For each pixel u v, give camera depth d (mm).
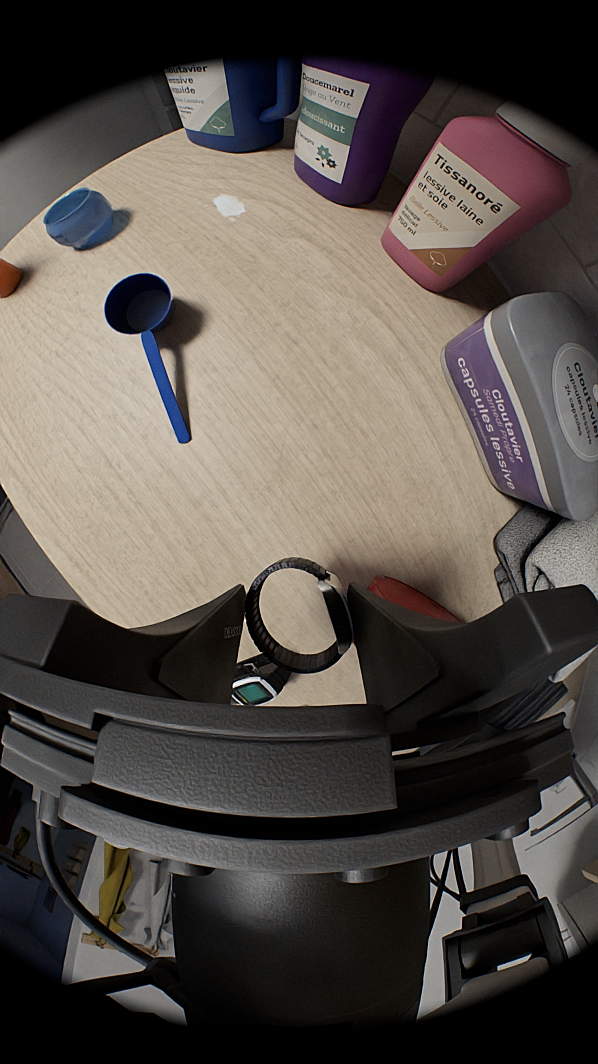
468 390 176
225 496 229
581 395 110
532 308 92
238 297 171
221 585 256
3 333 146
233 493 228
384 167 71
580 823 285
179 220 129
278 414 208
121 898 356
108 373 185
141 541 238
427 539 248
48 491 216
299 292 171
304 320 181
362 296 173
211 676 88
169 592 256
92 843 1139
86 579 249
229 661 111
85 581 250
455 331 182
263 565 250
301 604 265
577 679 375
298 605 265
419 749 373
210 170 97
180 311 172
